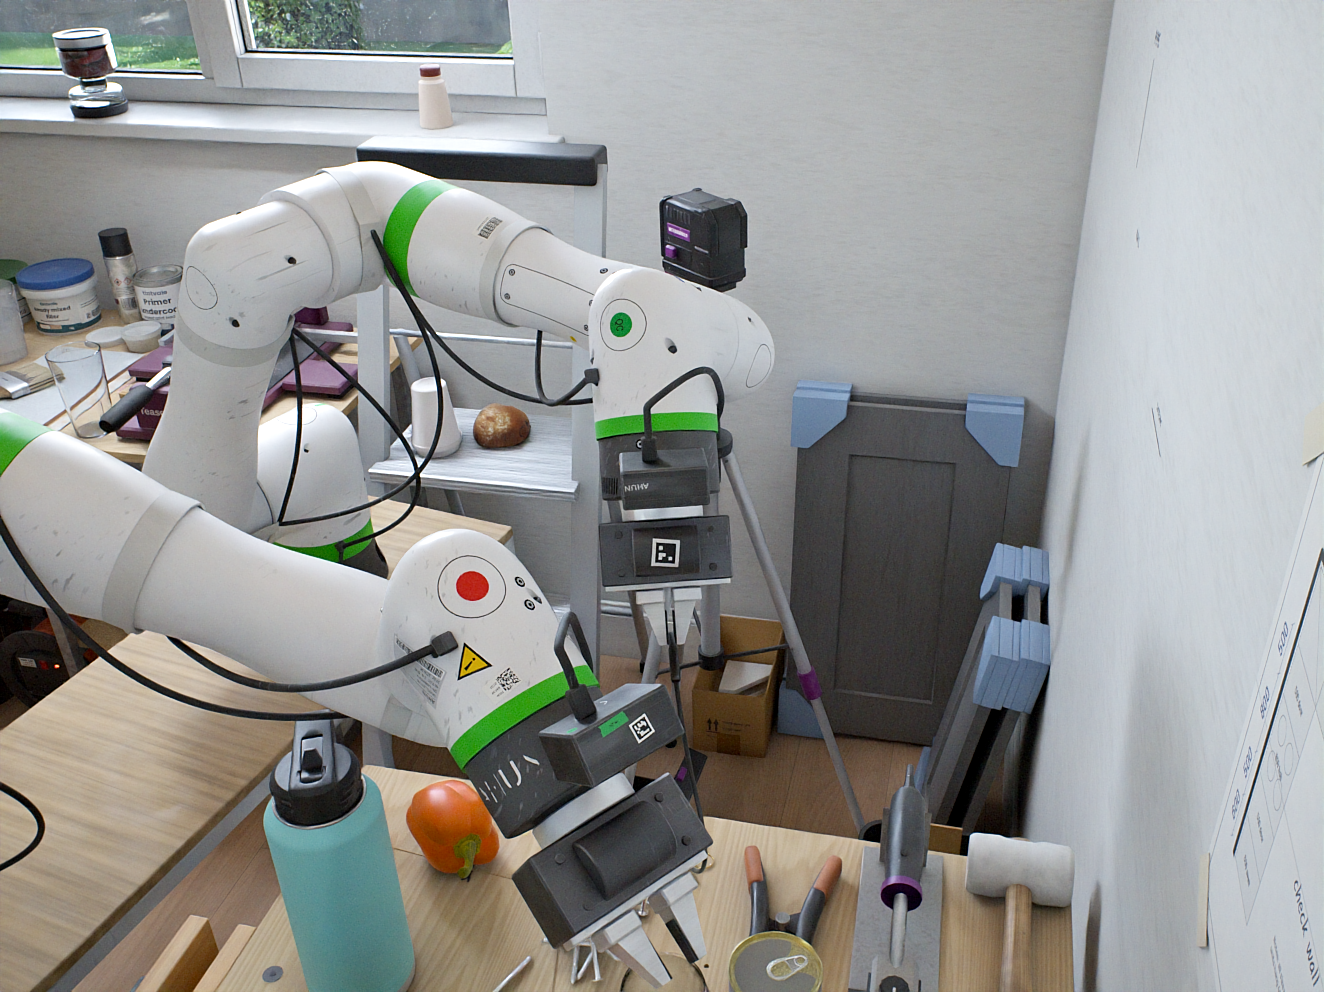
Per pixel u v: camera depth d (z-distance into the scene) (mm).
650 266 2380
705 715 2545
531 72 2356
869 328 2343
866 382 2401
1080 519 1659
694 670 2824
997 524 2366
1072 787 1430
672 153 2257
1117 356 1422
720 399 1068
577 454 2131
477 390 2611
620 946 761
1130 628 1104
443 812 1167
